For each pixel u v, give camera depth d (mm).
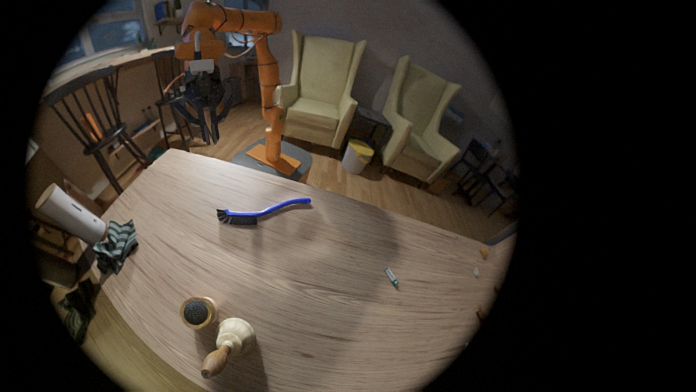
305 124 1261
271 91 579
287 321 217
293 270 287
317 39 1054
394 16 614
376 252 305
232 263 293
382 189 1173
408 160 1044
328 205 404
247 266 290
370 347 162
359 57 975
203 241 321
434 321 156
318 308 232
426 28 520
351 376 128
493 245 240
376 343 165
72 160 561
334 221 369
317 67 1246
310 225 362
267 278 275
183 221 353
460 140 1029
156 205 380
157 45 884
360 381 116
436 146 948
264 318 220
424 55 729
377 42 902
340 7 776
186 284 250
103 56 485
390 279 250
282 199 415
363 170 1340
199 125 235
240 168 498
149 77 1009
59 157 442
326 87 1355
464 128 909
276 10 984
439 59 654
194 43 151
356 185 1194
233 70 2131
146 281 235
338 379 128
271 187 444
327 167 1338
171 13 702
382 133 1317
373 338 174
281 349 179
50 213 116
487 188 1031
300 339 192
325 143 1323
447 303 172
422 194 1146
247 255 307
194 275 266
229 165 507
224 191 428
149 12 577
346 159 1270
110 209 349
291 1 867
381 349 153
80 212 204
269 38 1269
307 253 313
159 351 142
